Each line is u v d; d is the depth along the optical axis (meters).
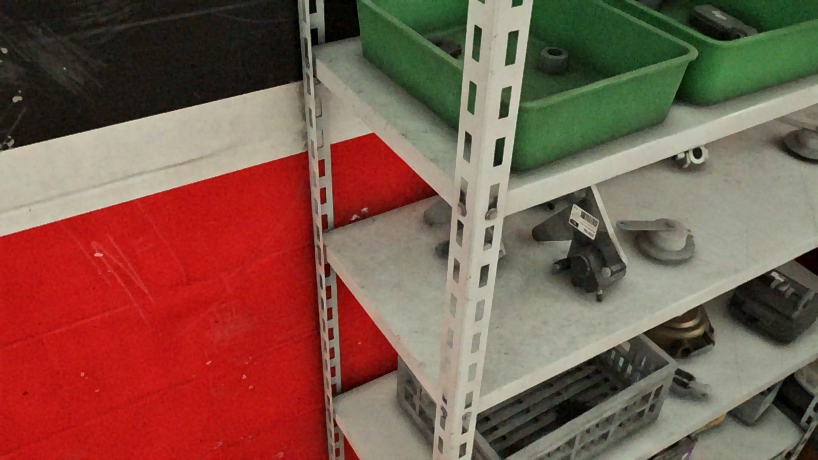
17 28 0.773
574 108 0.718
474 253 0.732
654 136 0.803
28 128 0.836
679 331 1.499
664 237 1.104
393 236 1.149
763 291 1.562
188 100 0.918
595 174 0.771
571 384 1.443
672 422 1.378
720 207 1.232
